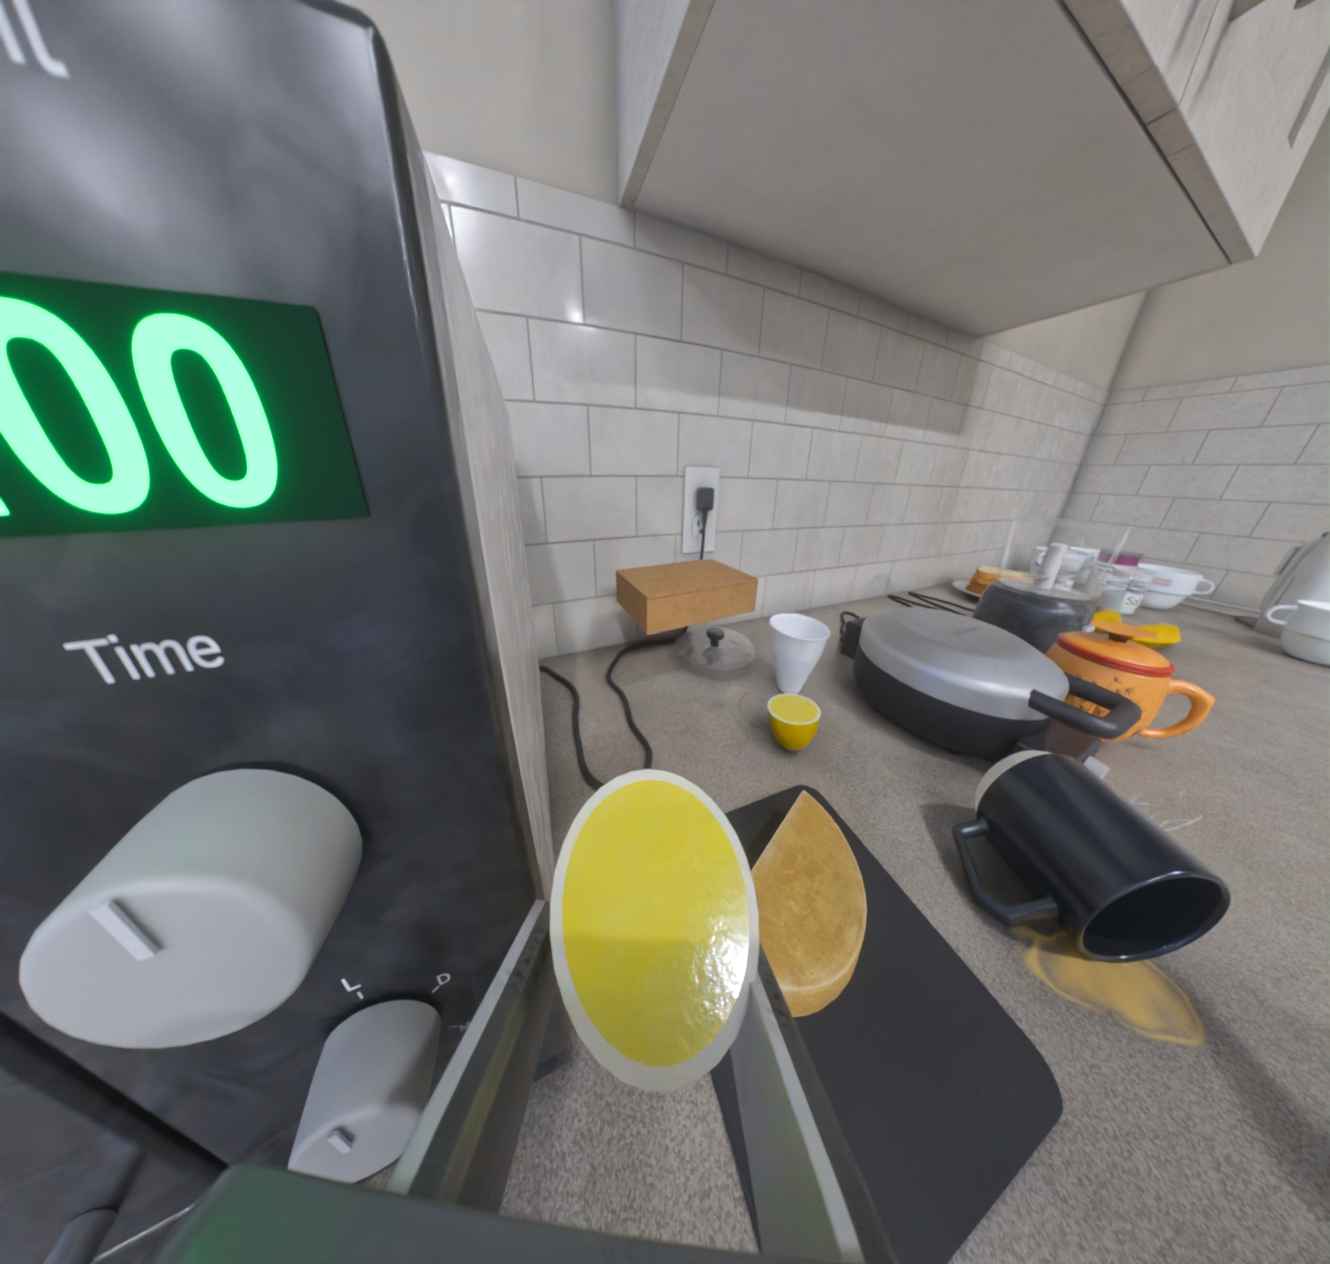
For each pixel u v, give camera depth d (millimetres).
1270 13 259
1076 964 188
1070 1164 130
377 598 62
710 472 521
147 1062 72
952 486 792
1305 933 198
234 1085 83
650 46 255
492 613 88
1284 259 705
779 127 277
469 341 94
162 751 55
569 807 288
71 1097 67
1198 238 364
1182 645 588
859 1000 176
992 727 304
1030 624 490
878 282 496
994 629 372
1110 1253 114
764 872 207
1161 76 224
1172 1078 149
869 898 221
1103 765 273
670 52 228
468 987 106
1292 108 323
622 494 483
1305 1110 139
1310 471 705
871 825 272
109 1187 77
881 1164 131
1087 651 337
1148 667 306
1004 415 786
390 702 69
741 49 224
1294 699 433
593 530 484
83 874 56
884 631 388
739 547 596
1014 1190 126
